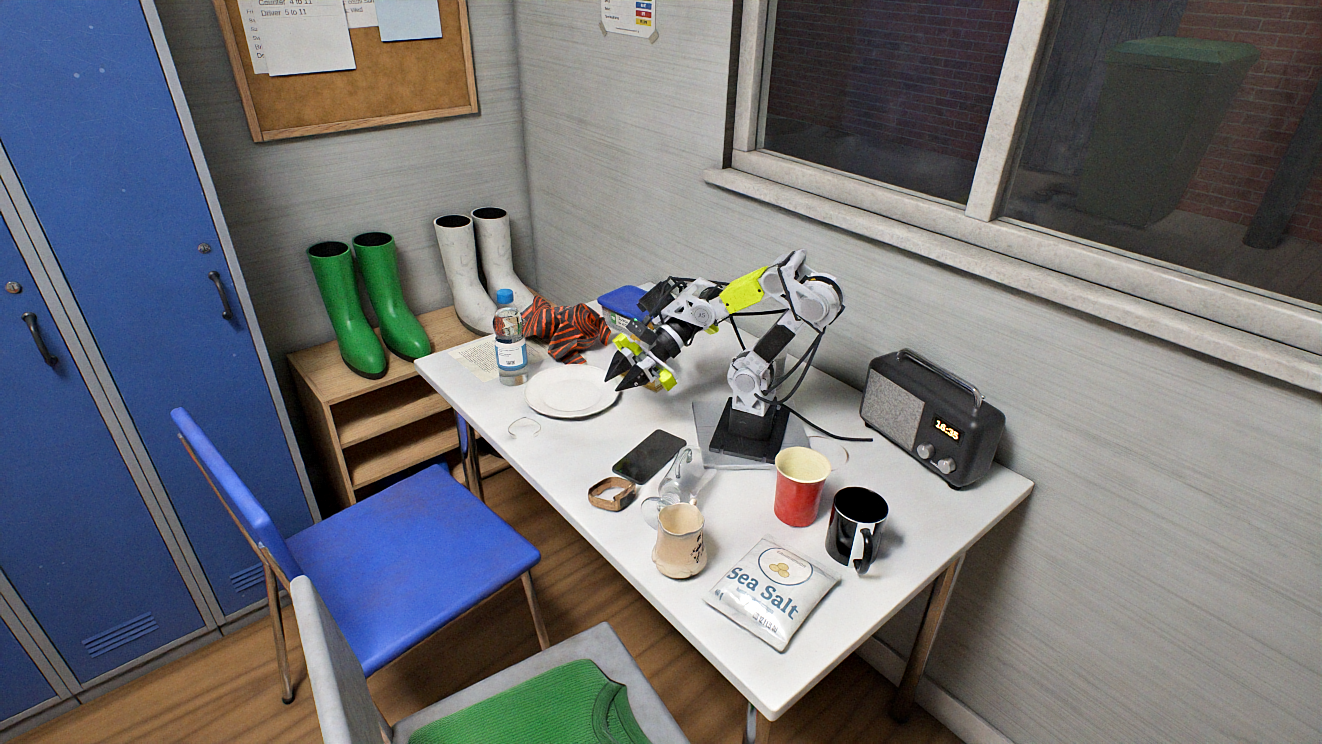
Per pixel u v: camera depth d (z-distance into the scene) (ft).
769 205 5.042
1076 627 4.257
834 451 4.358
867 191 4.490
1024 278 3.700
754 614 3.198
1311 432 3.055
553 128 6.885
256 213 6.045
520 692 3.724
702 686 5.610
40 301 4.162
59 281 4.180
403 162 6.673
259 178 5.948
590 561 6.712
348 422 6.629
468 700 3.835
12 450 4.383
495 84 6.935
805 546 3.670
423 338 6.563
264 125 5.763
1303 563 3.239
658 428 4.531
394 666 5.716
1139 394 3.544
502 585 4.601
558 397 4.781
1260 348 3.063
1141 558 3.812
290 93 5.787
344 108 6.097
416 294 7.335
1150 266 3.457
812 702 5.508
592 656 4.082
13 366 4.209
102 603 5.131
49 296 4.180
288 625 6.036
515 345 4.742
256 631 5.979
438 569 4.621
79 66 3.842
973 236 4.045
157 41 4.010
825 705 5.488
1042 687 4.595
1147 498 3.682
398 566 4.637
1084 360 3.698
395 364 6.587
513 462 4.263
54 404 4.424
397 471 6.863
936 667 5.281
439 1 6.231
